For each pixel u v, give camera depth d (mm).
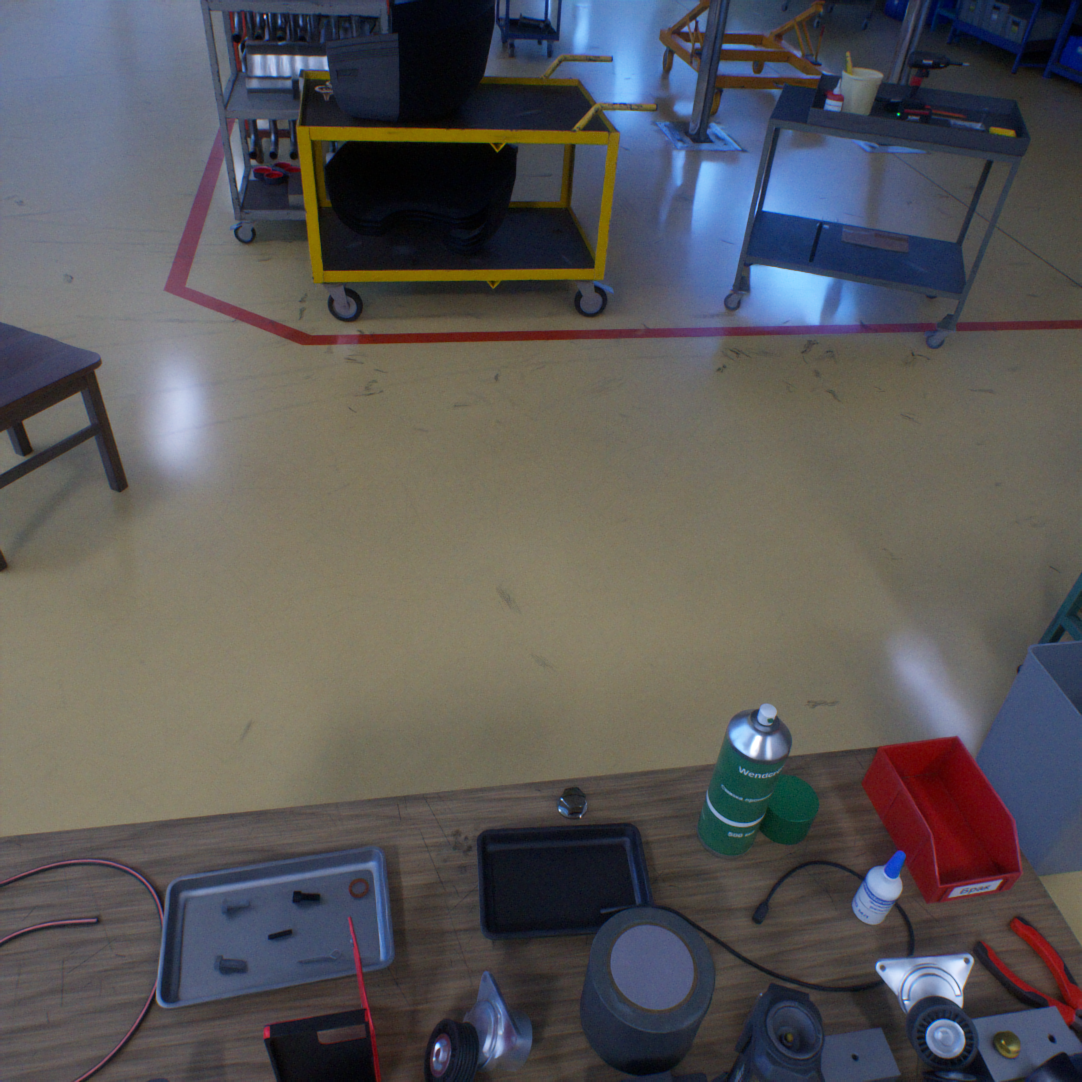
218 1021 856
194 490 2838
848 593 2657
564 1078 837
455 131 3303
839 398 3530
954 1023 838
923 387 3640
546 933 919
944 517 2975
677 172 5515
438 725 2196
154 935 915
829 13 10073
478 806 1053
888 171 5792
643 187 5268
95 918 918
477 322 3832
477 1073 836
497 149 3371
